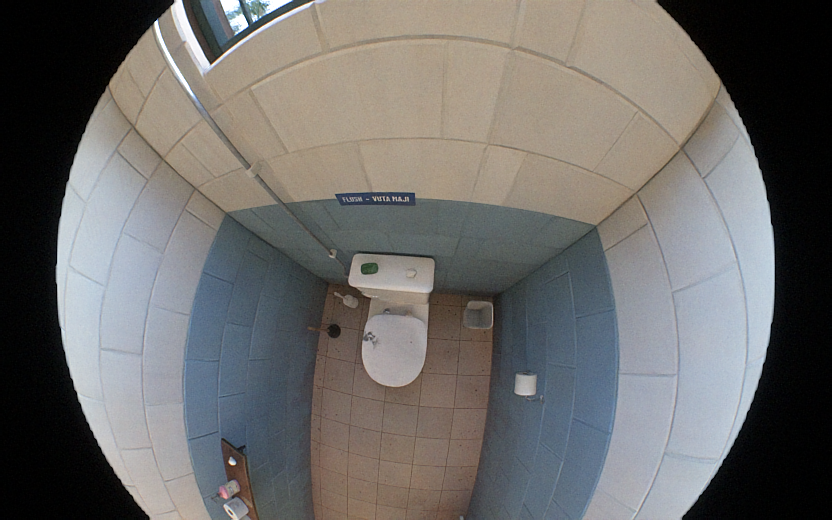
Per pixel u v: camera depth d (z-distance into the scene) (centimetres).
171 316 34.1
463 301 161.5
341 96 24.5
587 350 46.9
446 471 109.2
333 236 79.6
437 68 19.6
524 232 61.2
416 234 72.6
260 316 87.0
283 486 68.1
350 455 116.7
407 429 125.9
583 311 52.6
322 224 70.2
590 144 24.4
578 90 15.9
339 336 155.5
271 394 87.8
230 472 34.3
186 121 16.8
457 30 13.2
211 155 30.2
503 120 26.6
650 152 17.3
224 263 62.0
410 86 23.1
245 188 46.7
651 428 13.5
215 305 57.0
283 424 92.1
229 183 42.9
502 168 37.9
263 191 49.3
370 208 58.9
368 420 129.3
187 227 40.5
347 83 22.1
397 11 10.8
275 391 92.1
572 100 18.1
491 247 75.6
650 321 24.5
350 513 89.4
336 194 52.4
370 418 130.0
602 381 36.4
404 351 107.1
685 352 12.1
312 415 129.9
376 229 71.6
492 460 90.6
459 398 133.5
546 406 60.7
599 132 21.0
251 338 79.1
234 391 60.4
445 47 16.2
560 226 53.5
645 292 27.3
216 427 42.1
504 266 93.8
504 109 24.5
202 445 29.9
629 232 33.2
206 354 48.8
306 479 96.5
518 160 34.6
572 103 18.6
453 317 157.2
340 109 27.1
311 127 30.3
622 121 16.1
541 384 69.4
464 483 102.9
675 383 12.4
